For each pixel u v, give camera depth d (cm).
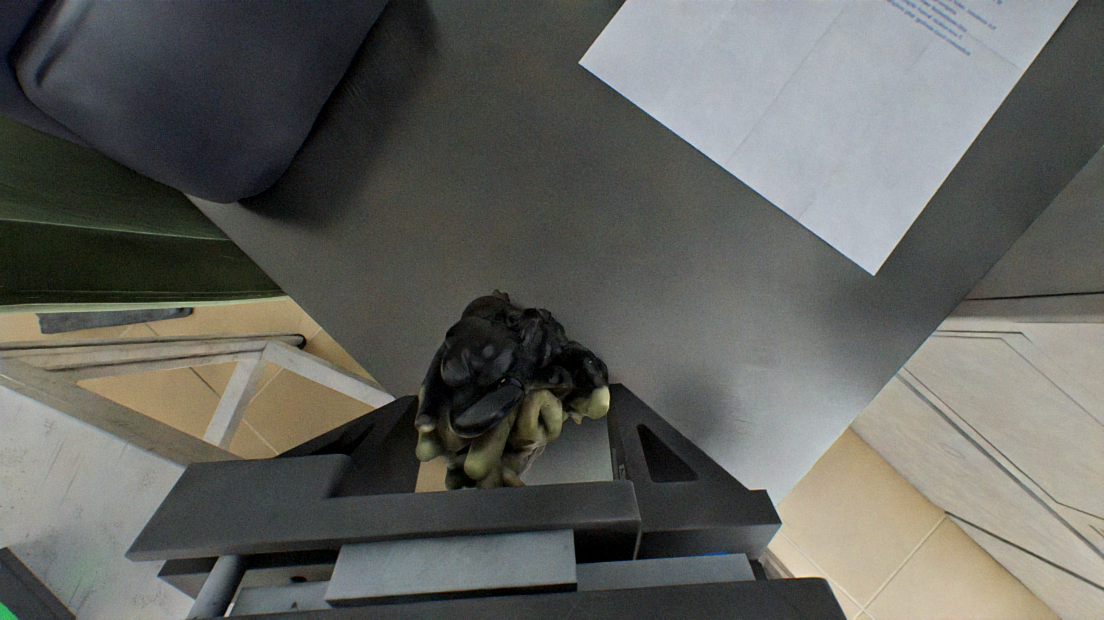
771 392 22.9
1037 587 83.5
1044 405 41.2
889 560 91.2
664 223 23.5
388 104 24.1
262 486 7.6
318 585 7.0
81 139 16.6
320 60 21.7
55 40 13.9
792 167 23.5
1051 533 61.2
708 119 23.7
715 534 9.4
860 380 22.8
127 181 39.4
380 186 23.8
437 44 24.3
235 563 7.1
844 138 23.5
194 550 6.9
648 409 11.9
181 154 17.9
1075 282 33.8
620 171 23.7
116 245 22.3
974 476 64.9
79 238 20.7
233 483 7.7
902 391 60.1
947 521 91.4
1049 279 35.9
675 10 24.1
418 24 24.3
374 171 23.9
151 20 15.3
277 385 95.4
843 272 23.2
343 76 24.2
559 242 23.5
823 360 22.9
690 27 24.0
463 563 6.7
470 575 6.6
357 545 7.0
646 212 23.5
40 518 38.0
